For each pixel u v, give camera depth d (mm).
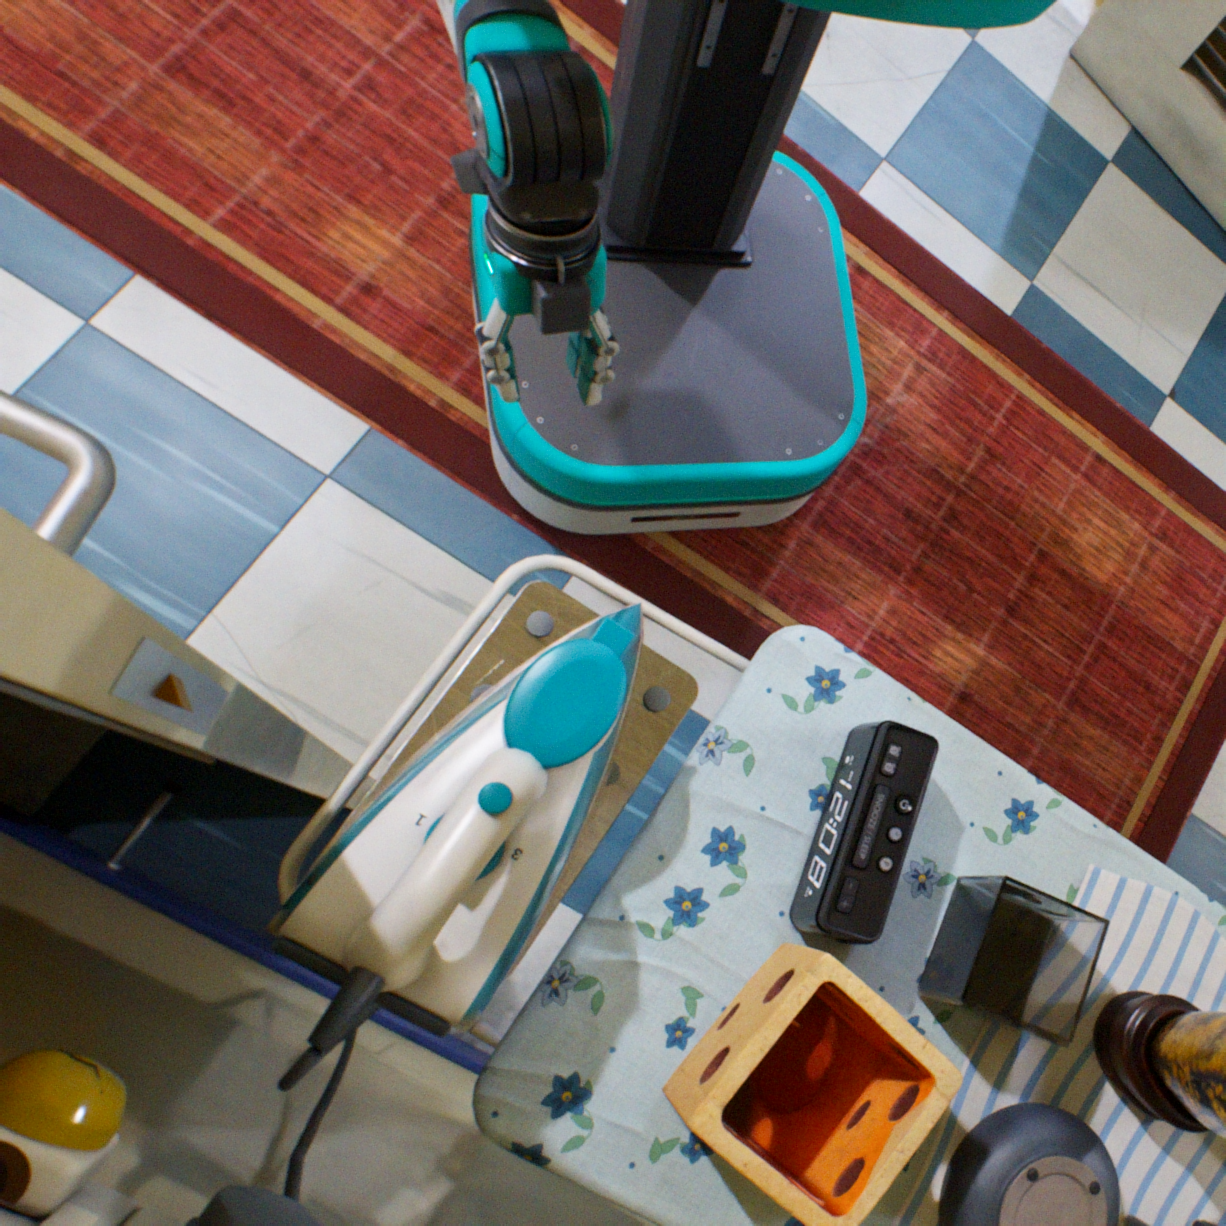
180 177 1399
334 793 625
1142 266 1982
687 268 1371
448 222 1519
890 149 1812
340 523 1420
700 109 1098
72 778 1276
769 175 1431
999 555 1787
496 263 713
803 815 712
